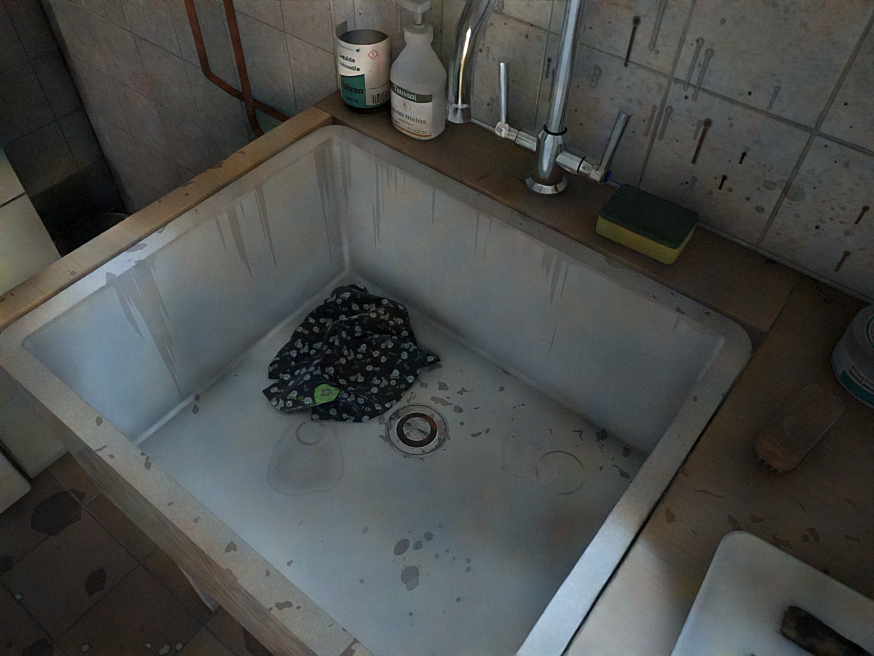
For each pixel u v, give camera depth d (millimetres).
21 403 1390
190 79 1330
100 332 770
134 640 1364
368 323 995
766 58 656
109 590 1425
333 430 919
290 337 1005
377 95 921
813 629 512
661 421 853
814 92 648
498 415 938
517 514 848
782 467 588
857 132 646
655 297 744
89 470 787
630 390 855
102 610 1399
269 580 545
